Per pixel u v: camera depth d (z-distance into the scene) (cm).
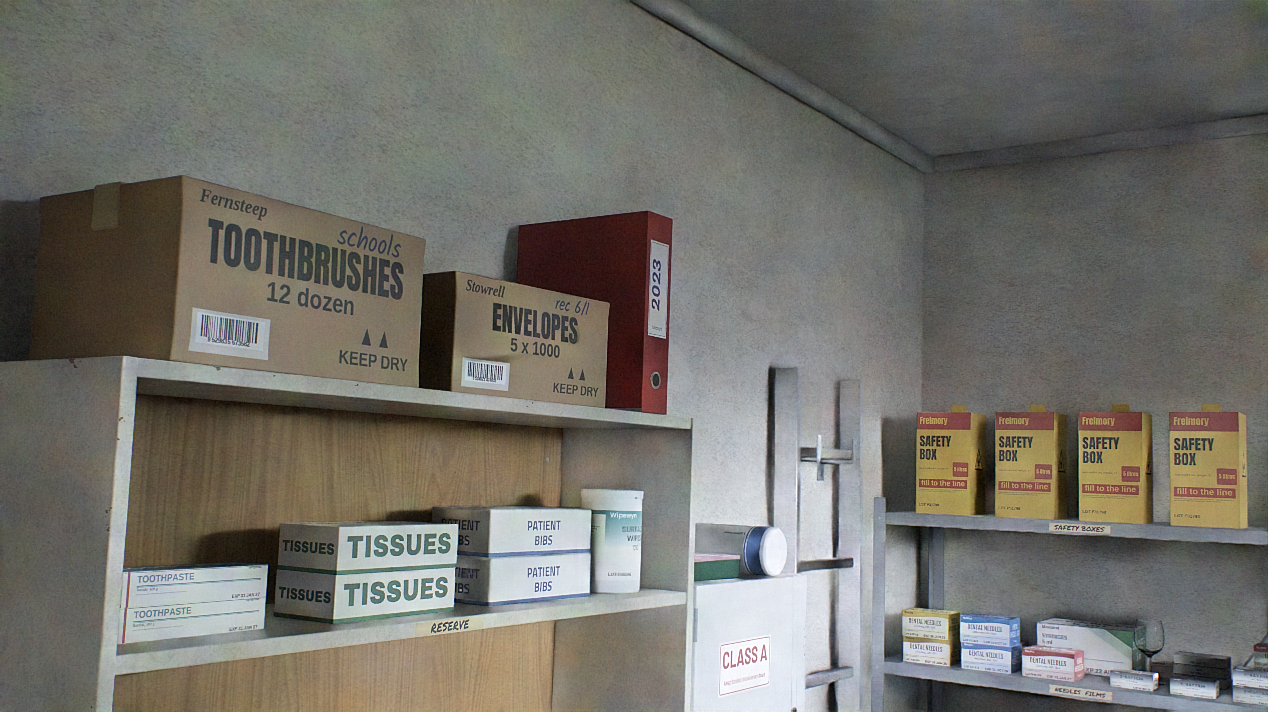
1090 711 344.6
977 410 370.9
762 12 269.8
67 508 127.3
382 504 191.4
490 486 212.2
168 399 161.0
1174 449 304.6
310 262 145.7
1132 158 352.5
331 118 188.1
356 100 192.4
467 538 180.8
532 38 228.6
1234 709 283.6
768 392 300.4
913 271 378.8
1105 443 314.2
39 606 128.4
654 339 203.7
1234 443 297.5
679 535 212.4
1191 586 333.0
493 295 174.9
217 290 134.6
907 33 279.7
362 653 187.3
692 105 274.6
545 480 224.6
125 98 159.8
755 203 297.4
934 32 278.6
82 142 154.7
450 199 209.3
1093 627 324.3
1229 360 333.1
